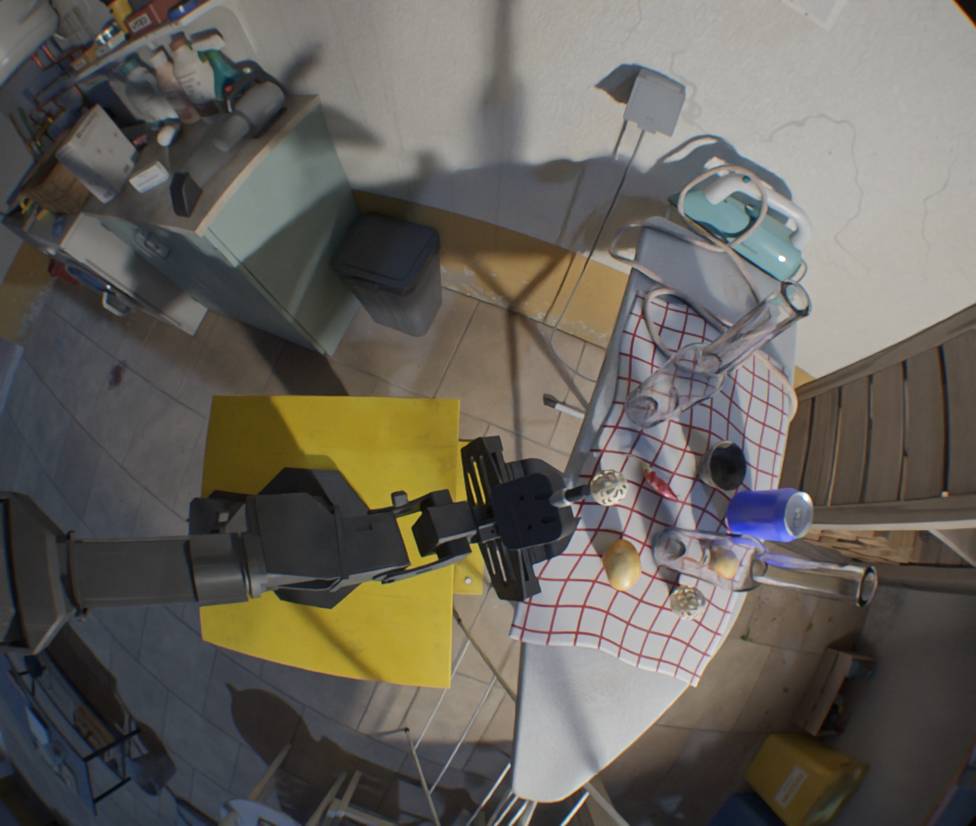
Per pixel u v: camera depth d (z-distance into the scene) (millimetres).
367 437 537
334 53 533
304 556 224
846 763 605
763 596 1212
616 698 406
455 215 1018
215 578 187
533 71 495
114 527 1275
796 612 1186
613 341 509
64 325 1524
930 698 484
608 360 503
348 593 484
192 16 260
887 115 204
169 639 1176
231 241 701
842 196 398
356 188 1028
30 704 579
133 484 1320
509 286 1292
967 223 206
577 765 383
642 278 527
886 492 520
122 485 1318
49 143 858
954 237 252
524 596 298
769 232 491
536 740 395
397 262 1038
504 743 1119
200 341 1456
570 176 724
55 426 1380
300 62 563
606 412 485
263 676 1165
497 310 1460
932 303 400
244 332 1458
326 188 925
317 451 534
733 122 417
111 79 527
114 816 778
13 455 1341
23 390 1438
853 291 557
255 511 224
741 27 249
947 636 572
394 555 265
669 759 1068
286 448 535
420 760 1100
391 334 1442
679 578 438
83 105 581
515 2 361
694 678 406
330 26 459
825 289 612
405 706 1155
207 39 398
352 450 534
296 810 1005
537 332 1440
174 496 1312
